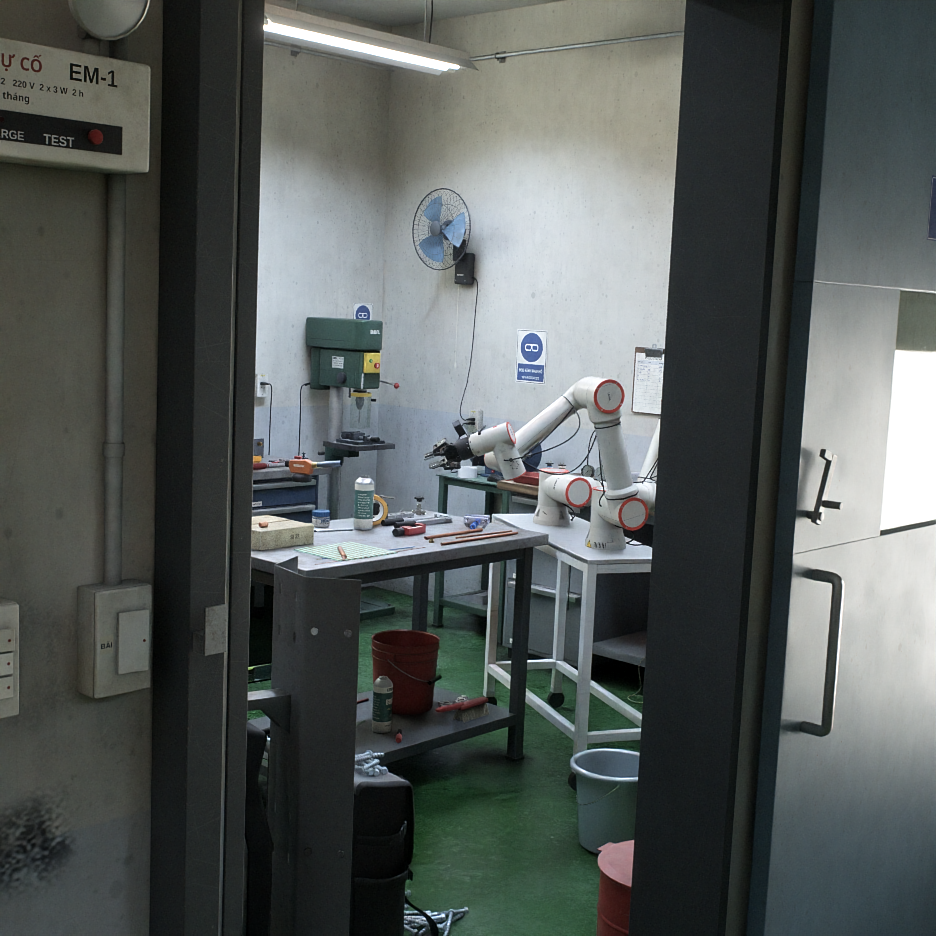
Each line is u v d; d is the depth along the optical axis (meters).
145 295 1.487
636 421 6.534
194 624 1.497
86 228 1.425
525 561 4.893
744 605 2.500
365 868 3.308
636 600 6.329
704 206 2.492
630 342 6.530
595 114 6.591
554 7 6.725
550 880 3.966
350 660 2.605
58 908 1.498
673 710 2.610
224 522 1.510
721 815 2.548
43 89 1.297
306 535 4.468
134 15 1.359
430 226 7.039
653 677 2.638
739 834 2.595
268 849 2.512
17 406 1.391
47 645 1.449
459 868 4.022
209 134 1.435
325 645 2.605
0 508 1.391
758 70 2.398
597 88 6.573
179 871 1.535
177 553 1.499
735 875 2.602
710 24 2.460
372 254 7.616
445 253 7.094
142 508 1.517
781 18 2.361
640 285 6.469
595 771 4.329
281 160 7.070
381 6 7.000
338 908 2.669
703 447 2.526
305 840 2.656
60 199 1.399
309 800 2.645
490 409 7.187
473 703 4.887
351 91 7.363
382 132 7.563
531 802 4.582
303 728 2.628
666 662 2.614
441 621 6.998
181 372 1.472
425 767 4.880
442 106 7.294
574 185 6.707
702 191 2.493
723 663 2.525
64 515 1.446
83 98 1.328
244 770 1.666
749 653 2.542
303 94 7.124
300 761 2.637
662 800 2.641
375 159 7.548
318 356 7.248
